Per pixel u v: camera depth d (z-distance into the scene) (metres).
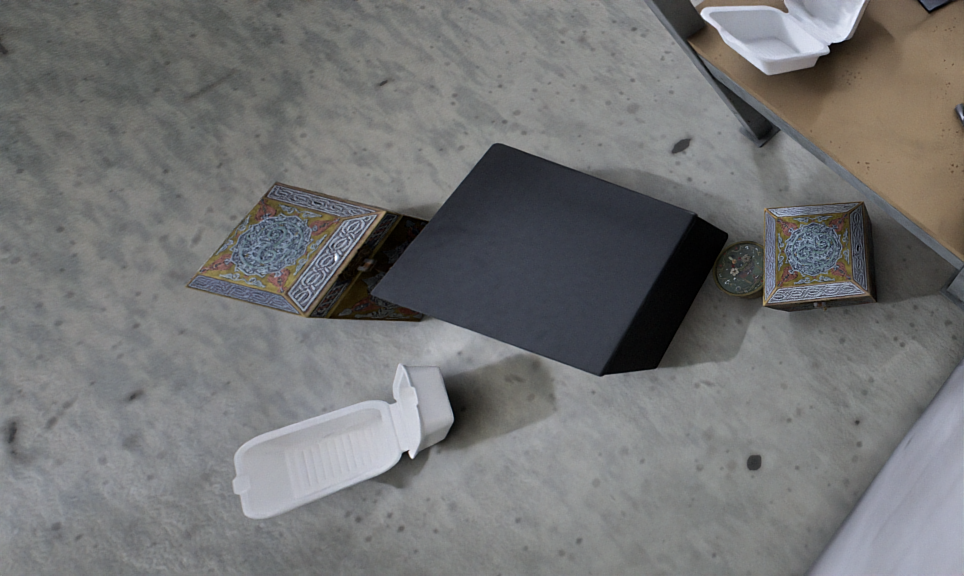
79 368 0.463
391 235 0.465
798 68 0.408
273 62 0.590
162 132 0.546
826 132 0.409
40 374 0.458
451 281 0.441
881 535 0.304
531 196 0.477
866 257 0.500
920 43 0.455
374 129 0.578
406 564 0.444
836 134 0.410
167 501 0.438
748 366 0.541
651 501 0.486
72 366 0.463
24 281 0.481
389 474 0.466
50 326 0.471
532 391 0.505
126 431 0.451
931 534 0.219
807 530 0.494
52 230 0.499
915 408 0.549
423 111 0.593
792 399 0.535
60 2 0.582
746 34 0.405
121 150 0.534
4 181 0.509
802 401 0.536
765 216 0.500
